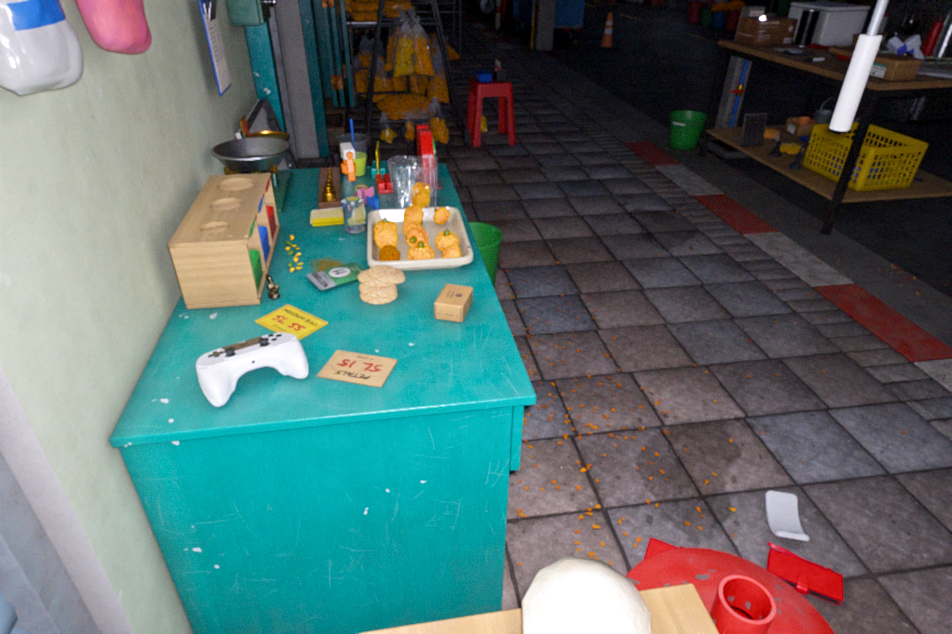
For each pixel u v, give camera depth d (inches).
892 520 66.73
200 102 57.42
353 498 39.78
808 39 151.28
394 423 36.96
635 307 104.48
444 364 39.52
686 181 159.17
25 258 27.50
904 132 200.26
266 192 55.57
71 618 31.92
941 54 196.54
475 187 154.49
